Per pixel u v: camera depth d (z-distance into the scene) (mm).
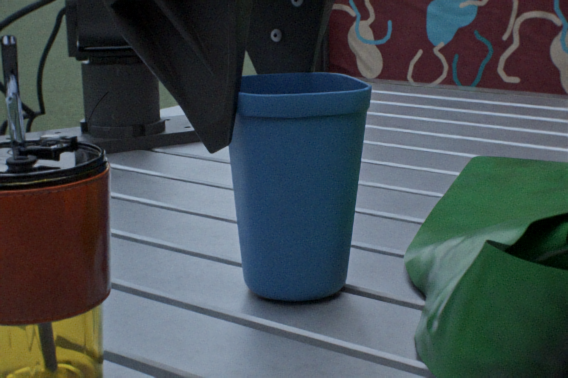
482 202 581
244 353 381
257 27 469
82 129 771
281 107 395
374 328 404
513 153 727
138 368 380
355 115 408
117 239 528
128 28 400
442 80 1040
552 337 328
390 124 844
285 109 396
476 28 1004
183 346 388
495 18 989
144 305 432
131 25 402
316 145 405
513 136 788
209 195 617
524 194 598
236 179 428
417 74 1057
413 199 602
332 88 456
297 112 397
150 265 485
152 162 709
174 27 403
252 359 376
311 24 453
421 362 372
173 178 670
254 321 417
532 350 329
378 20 1071
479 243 388
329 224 420
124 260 493
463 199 588
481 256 335
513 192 602
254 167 409
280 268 422
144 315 421
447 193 609
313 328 405
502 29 988
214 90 403
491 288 331
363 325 408
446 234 516
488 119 862
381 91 1028
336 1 1097
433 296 394
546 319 325
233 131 419
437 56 1038
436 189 625
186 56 405
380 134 802
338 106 402
